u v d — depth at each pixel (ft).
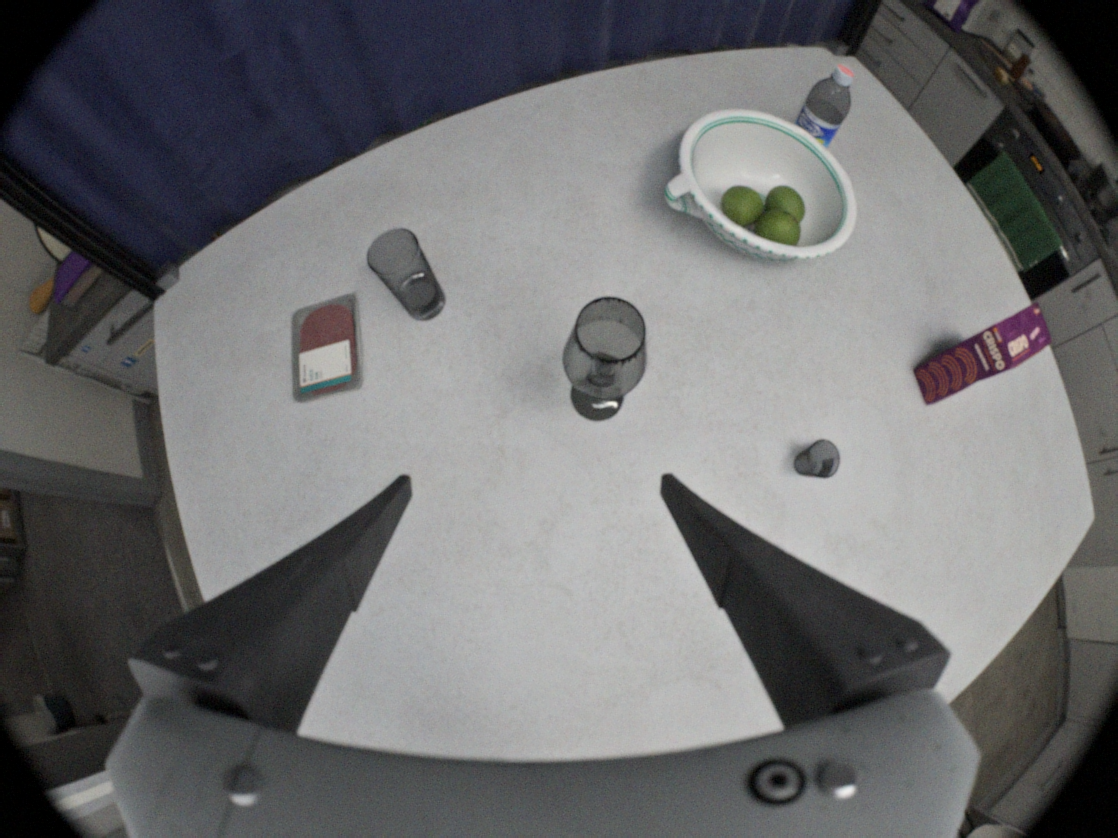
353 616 1.921
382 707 1.835
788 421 2.011
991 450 1.923
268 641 0.241
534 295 2.164
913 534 1.877
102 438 4.101
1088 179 2.201
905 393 2.010
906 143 2.334
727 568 0.381
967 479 1.905
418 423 2.073
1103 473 2.872
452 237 2.243
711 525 0.439
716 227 1.926
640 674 1.835
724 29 2.365
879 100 2.420
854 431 1.988
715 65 2.463
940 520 1.878
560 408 2.061
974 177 3.551
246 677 0.206
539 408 2.065
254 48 1.399
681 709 1.793
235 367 2.171
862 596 0.283
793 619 0.274
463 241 2.236
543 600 1.913
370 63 1.852
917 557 1.853
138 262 2.026
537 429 2.048
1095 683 2.533
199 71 1.338
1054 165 2.286
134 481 4.468
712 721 1.773
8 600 4.645
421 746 1.794
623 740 1.776
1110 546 2.718
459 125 2.398
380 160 2.374
